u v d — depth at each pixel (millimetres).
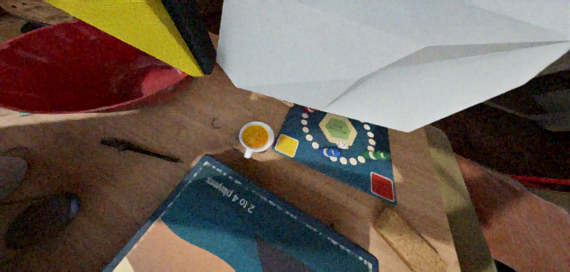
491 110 1487
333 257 171
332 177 273
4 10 451
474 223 369
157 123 298
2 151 234
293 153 292
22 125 262
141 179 235
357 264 170
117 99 310
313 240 178
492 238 417
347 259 172
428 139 523
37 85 227
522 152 1187
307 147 304
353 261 171
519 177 860
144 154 251
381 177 285
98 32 307
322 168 281
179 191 192
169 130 292
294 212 194
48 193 210
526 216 470
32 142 248
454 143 1153
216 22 1904
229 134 303
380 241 225
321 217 235
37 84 228
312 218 193
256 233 176
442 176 439
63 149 247
